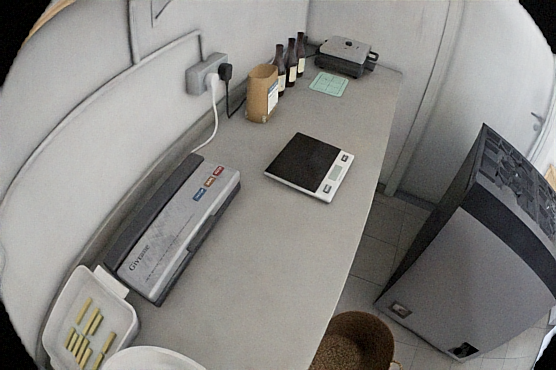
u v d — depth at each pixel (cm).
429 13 102.7
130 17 40.7
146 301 53.6
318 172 78.6
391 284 129.0
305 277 61.3
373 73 128.6
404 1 104.6
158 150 73.0
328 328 121.7
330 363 125.1
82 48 34.6
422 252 99.7
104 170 55.3
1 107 17.8
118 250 52.8
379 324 106.2
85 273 51.2
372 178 81.8
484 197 69.3
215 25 71.3
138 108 59.0
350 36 133.2
